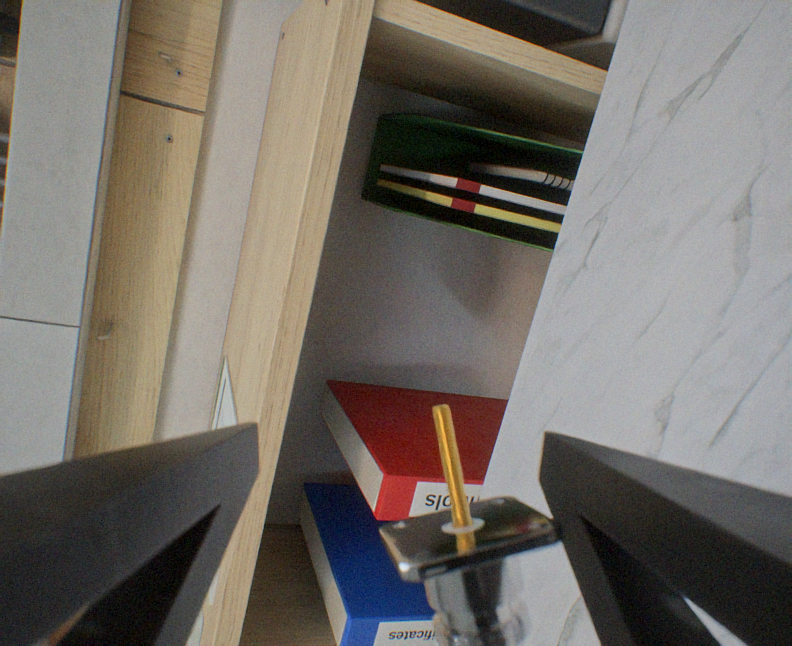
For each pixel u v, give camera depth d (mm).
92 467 73
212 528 91
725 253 312
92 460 76
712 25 340
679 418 324
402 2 421
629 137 390
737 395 294
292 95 525
